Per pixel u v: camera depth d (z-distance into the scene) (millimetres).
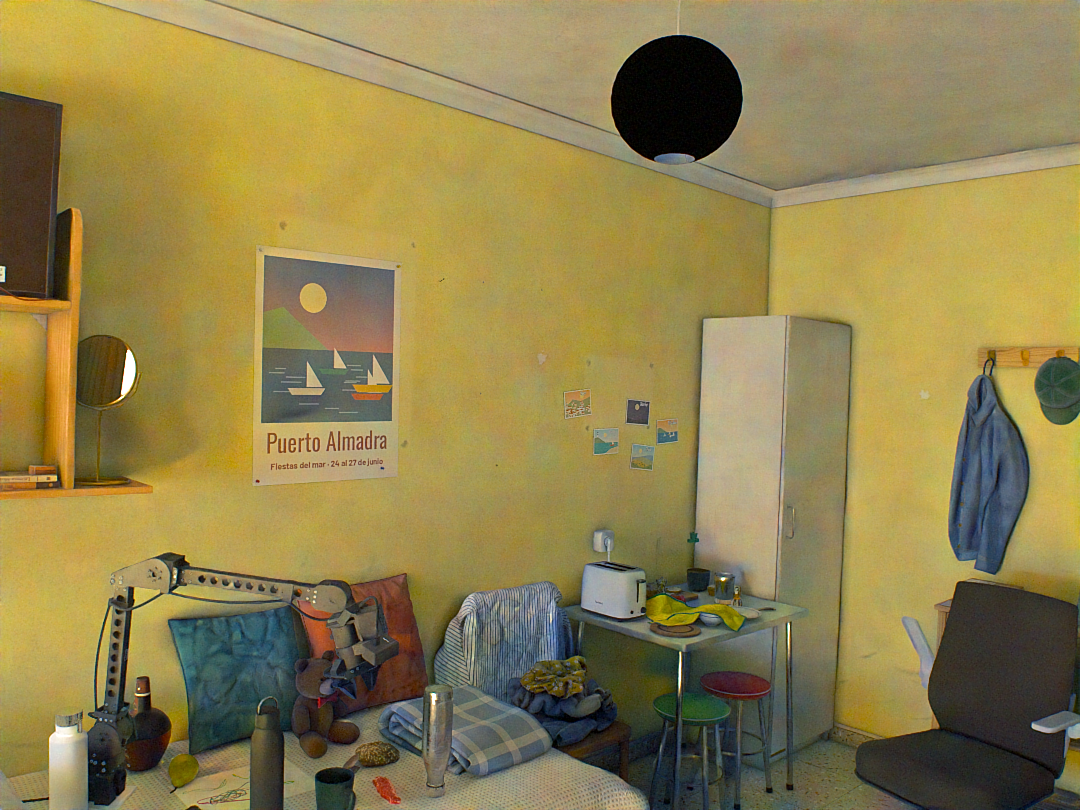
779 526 3550
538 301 3205
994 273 3446
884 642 3753
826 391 3757
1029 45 2336
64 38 2090
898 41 2370
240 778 2037
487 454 3059
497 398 3084
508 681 2985
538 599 3088
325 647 2471
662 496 3727
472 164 2978
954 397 3558
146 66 2230
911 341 3702
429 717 1971
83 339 2149
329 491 2639
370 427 2730
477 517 3036
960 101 2811
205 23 2322
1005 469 3306
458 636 2864
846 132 3208
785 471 3547
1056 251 3271
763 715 3361
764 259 4214
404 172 2791
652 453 3669
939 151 3381
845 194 3941
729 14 2261
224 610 2420
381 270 2741
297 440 2560
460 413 2973
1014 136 3137
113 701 1867
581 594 3269
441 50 2584
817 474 3725
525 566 3197
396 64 2691
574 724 2722
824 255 4022
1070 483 3216
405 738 2253
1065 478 3230
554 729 2686
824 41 2400
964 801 2361
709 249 3908
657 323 3672
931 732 2831
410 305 2822
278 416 2518
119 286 2205
